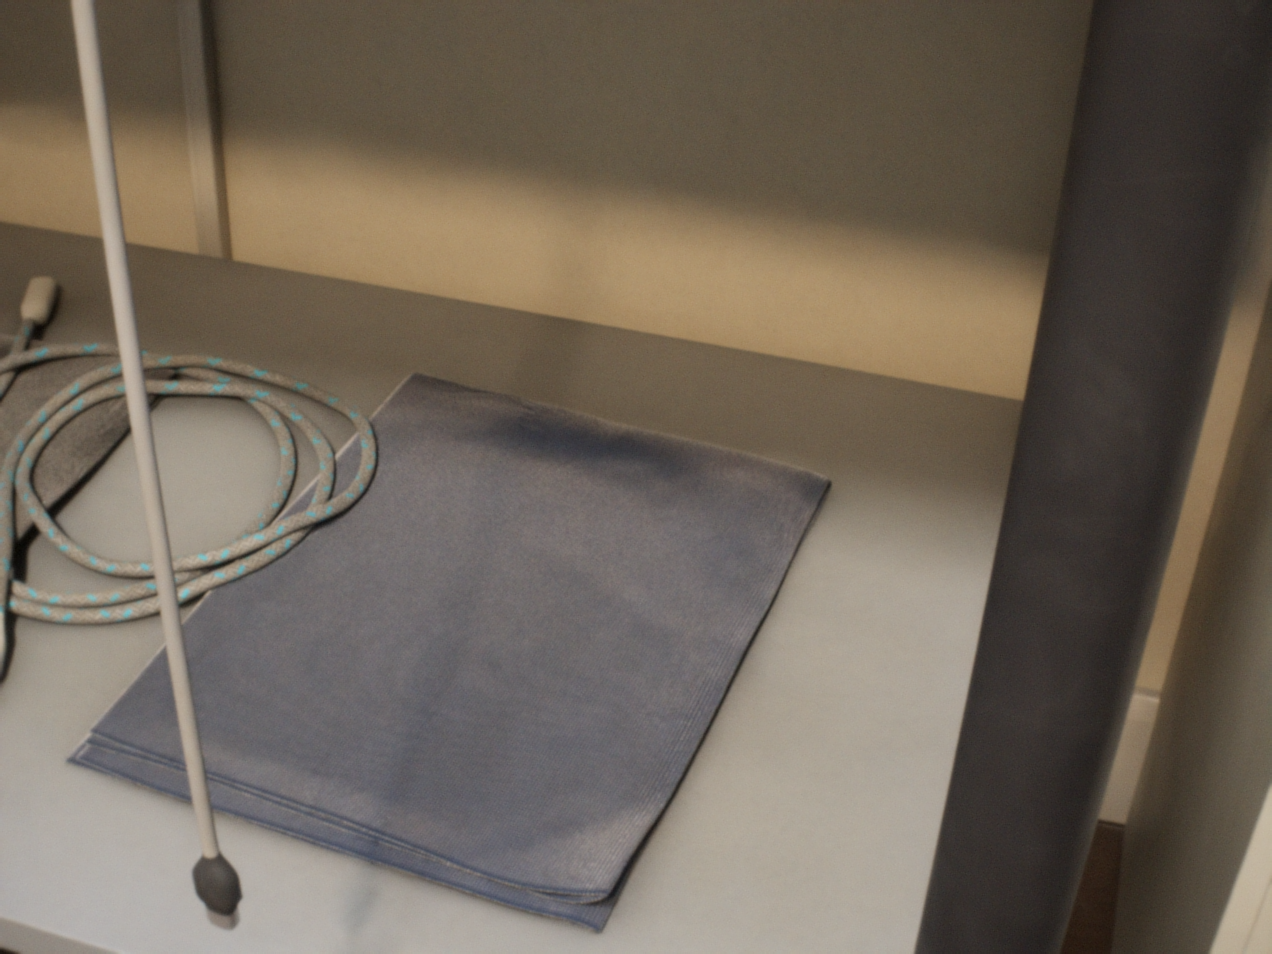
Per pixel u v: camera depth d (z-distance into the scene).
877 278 0.964
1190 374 0.373
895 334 0.980
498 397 0.913
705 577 0.806
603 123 0.959
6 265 1.026
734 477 0.859
